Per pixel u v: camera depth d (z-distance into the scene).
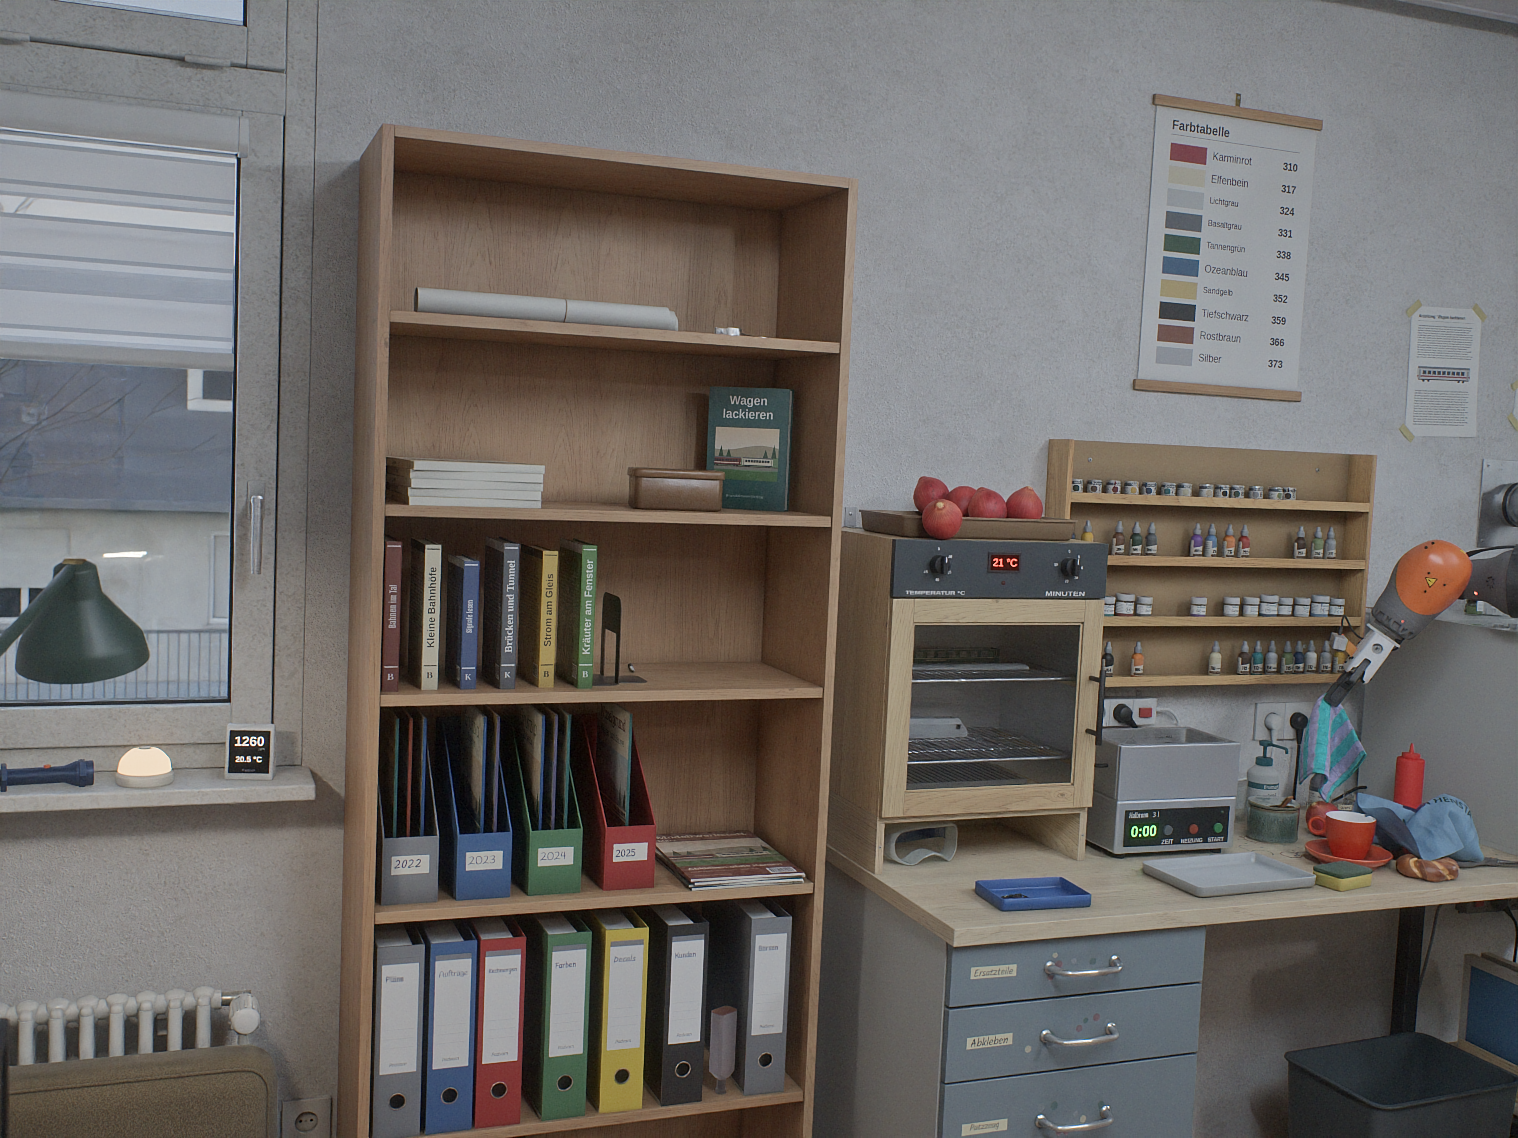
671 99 2.772
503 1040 2.481
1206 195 3.204
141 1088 2.339
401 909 2.403
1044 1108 2.507
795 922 2.728
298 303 2.574
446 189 2.618
